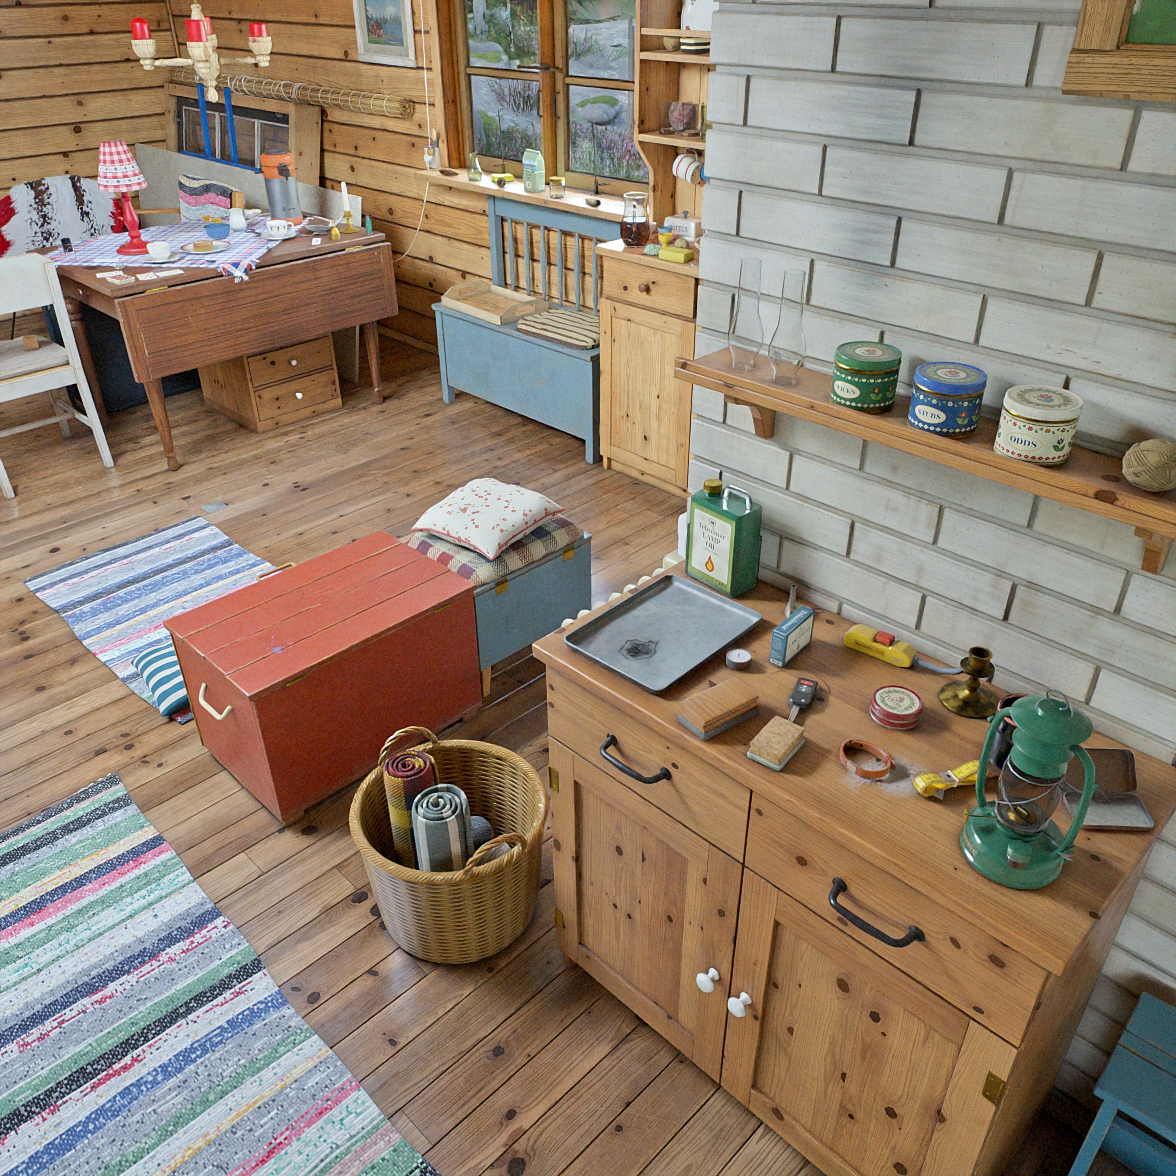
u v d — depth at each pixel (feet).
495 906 6.341
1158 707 4.314
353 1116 5.744
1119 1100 4.287
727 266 5.012
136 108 18.767
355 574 8.227
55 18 17.333
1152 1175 4.997
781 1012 4.990
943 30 3.863
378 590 8.015
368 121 15.671
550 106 13.006
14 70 17.208
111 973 6.564
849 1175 5.081
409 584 8.088
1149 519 3.595
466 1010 6.335
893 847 3.973
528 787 6.874
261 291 12.650
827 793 4.231
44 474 12.975
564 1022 6.259
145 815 7.797
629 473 12.792
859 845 4.016
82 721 8.762
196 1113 5.765
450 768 7.140
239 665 7.177
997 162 3.932
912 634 5.101
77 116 18.129
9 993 6.442
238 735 7.514
